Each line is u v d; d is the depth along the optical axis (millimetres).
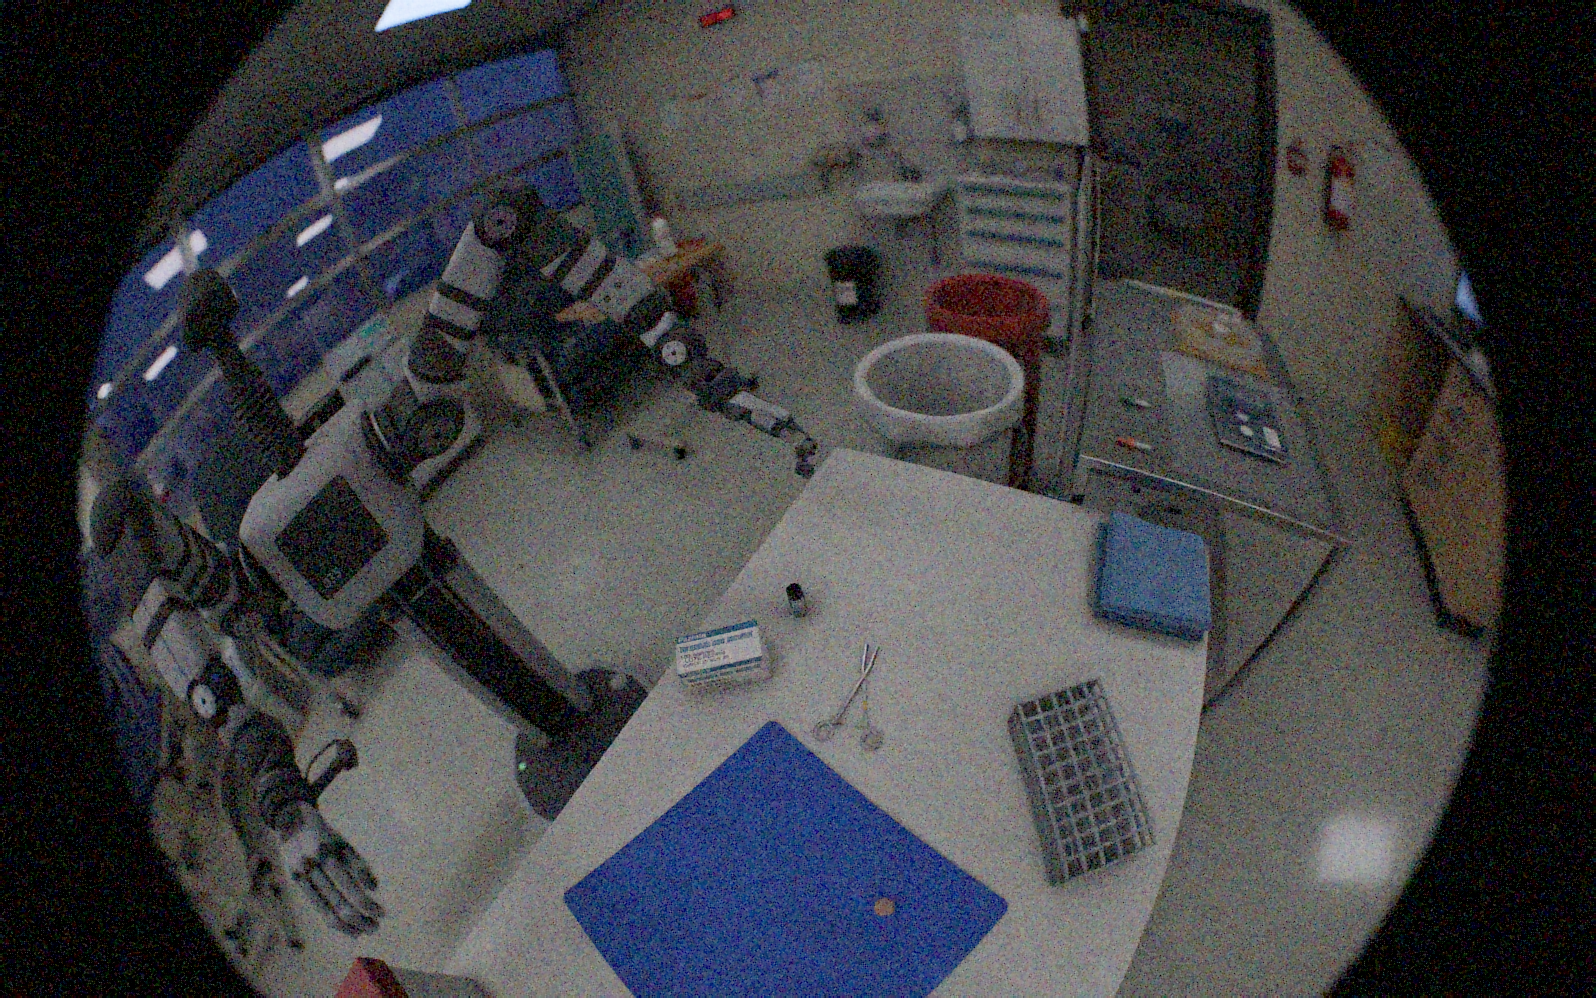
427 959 819
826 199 2817
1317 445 570
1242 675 729
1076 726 473
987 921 370
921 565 721
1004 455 1041
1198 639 514
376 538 517
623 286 536
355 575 505
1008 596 652
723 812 518
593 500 2249
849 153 2410
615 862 483
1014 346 1215
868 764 535
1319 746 773
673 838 501
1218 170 3223
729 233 3367
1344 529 445
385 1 733
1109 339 906
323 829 195
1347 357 1422
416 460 546
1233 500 555
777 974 369
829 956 377
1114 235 2890
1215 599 973
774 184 2872
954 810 473
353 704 1606
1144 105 3255
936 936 372
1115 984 268
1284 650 1034
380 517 515
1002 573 680
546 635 1730
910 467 870
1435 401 962
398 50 1277
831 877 444
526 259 2464
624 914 433
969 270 2272
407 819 1206
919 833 463
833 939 391
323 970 649
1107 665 542
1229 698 1023
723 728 601
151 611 150
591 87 2763
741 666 610
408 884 1018
